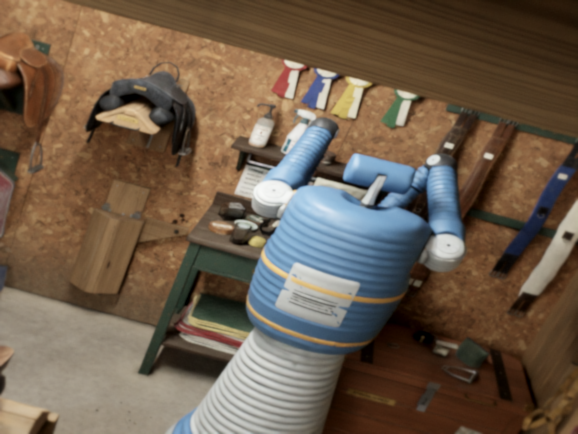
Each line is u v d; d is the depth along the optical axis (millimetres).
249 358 3041
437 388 3591
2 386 2204
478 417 3629
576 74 1033
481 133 3742
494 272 3995
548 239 3907
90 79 3843
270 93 3776
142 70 3799
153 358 3847
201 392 3874
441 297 4088
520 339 4131
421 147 3798
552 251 3869
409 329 4006
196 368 4060
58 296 4328
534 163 3770
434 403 3625
